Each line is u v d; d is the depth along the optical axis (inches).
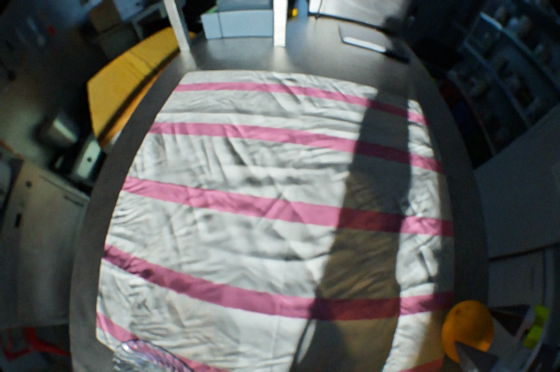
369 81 12.10
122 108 18.00
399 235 7.72
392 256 7.36
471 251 7.22
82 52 28.12
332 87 11.43
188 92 11.22
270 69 12.16
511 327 2.51
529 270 12.14
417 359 5.22
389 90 11.85
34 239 15.64
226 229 7.79
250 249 7.50
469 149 39.94
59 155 29.52
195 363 5.42
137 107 10.97
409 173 9.01
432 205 8.30
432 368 4.82
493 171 25.65
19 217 11.93
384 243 7.60
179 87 11.52
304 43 14.17
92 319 5.44
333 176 8.82
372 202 8.34
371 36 15.04
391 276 7.01
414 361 5.20
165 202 8.18
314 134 9.74
